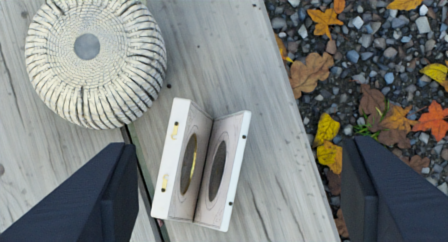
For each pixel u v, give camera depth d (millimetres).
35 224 124
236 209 529
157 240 537
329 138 1317
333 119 1322
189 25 530
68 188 139
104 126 500
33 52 472
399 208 121
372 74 1311
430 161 1306
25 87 545
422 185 130
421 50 1303
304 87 1319
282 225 525
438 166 1303
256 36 525
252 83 526
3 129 547
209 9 528
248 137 527
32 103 544
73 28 468
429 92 1305
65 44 468
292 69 1322
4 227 549
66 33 468
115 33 465
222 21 528
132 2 467
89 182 142
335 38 1322
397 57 1311
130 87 467
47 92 475
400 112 1301
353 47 1318
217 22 528
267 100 525
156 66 475
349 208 149
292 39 1329
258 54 525
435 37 1303
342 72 1319
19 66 545
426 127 1298
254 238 528
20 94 545
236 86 527
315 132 1327
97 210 133
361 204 134
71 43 468
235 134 466
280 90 524
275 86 524
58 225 123
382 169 139
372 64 1316
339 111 1322
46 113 543
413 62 1303
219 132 506
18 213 547
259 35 525
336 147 1316
